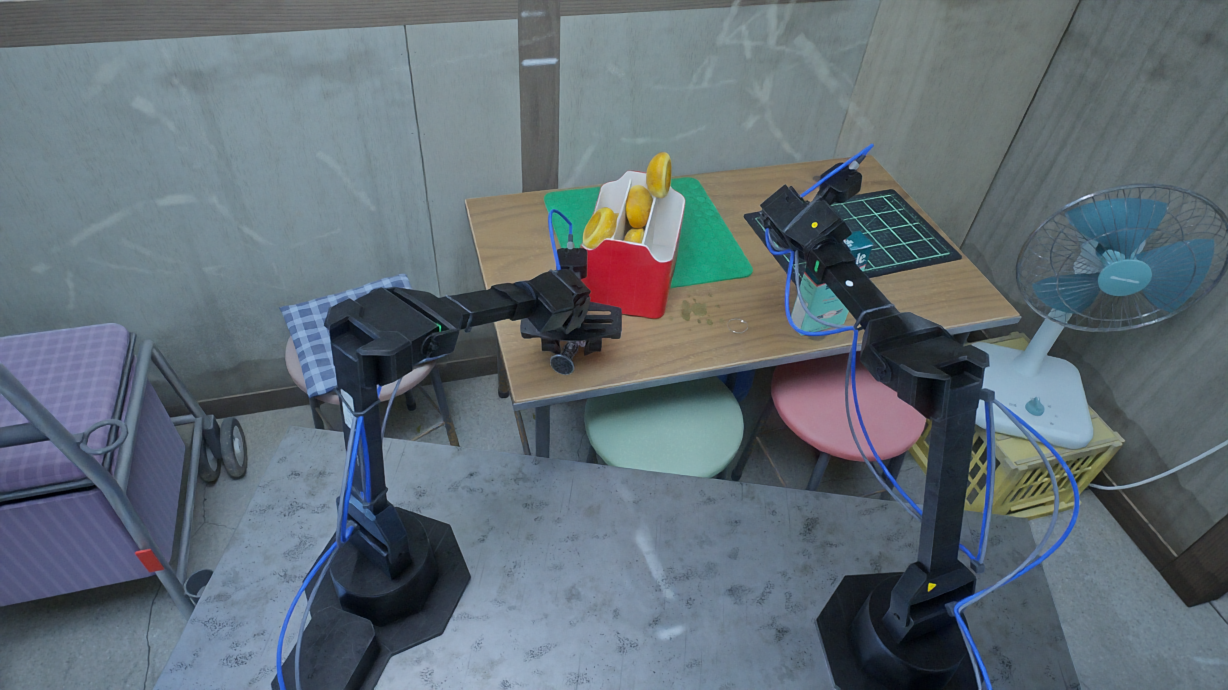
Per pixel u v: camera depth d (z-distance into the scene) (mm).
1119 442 1602
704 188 1603
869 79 1626
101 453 988
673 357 1253
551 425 1845
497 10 1313
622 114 1523
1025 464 1548
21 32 1145
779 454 1824
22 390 884
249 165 1387
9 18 1129
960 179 1915
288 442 1186
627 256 1223
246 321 1627
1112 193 1628
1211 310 1461
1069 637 1543
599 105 1495
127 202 1374
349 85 1335
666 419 1364
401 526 909
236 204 1434
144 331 1575
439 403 1572
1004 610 1059
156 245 1448
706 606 1037
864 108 1676
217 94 1285
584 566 1068
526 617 1012
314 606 996
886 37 1564
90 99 1237
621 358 1244
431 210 1559
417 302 818
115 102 1251
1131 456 1680
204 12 1193
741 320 1321
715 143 1634
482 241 1436
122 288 1492
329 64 1301
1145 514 1669
